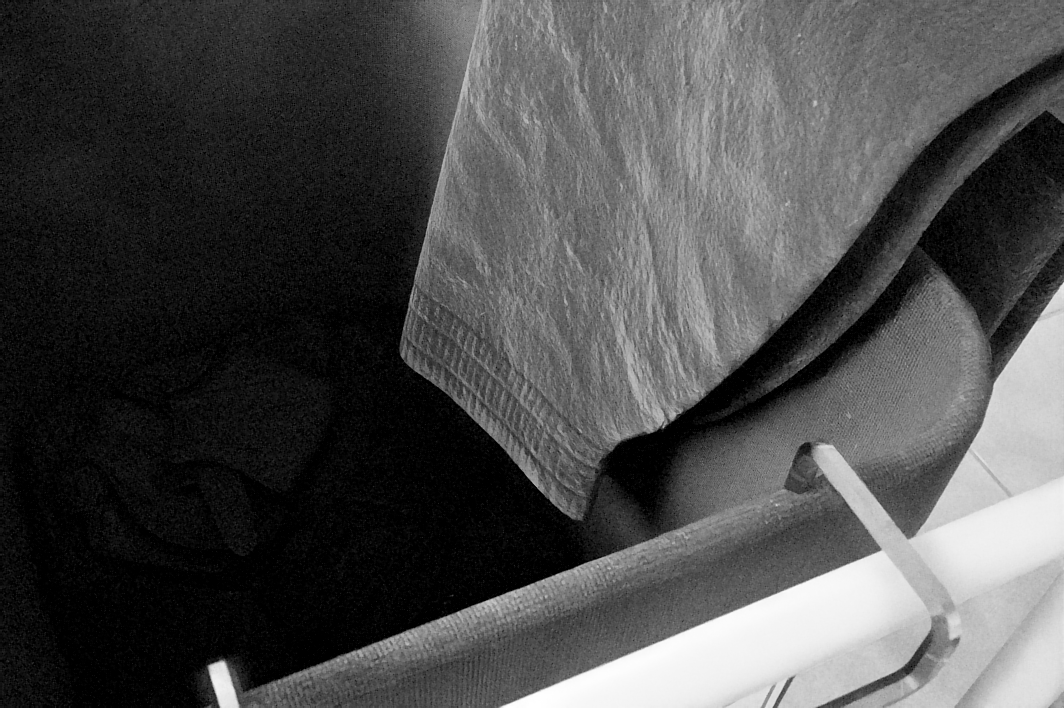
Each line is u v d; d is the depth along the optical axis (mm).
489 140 330
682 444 360
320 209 514
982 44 195
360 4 450
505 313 351
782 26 226
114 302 497
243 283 525
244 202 493
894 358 252
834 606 174
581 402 333
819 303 251
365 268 552
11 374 495
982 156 206
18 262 465
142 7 413
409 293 567
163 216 480
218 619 404
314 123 480
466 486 453
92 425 476
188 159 466
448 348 377
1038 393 1258
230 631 402
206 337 539
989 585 185
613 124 291
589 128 300
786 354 268
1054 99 198
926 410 238
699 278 262
